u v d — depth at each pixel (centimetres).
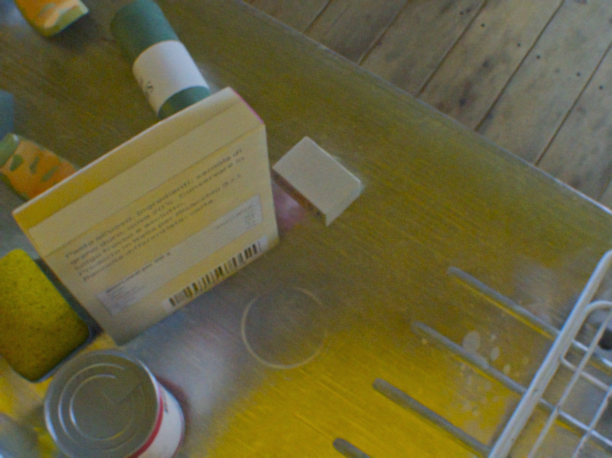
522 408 54.2
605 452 62.4
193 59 75.6
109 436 53.4
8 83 75.2
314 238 69.2
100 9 77.9
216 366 65.5
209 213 55.9
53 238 47.9
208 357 65.8
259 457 62.9
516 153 169.2
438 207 70.0
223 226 59.1
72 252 48.9
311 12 182.4
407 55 177.9
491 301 66.9
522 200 70.1
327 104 73.7
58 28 73.5
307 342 66.1
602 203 165.0
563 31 179.7
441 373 65.0
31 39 76.8
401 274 68.0
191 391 64.8
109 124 73.4
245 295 67.6
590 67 176.3
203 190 52.5
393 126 72.8
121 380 54.5
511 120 172.0
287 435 63.5
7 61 76.0
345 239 69.1
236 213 58.6
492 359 65.3
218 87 74.5
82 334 64.2
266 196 59.4
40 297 64.2
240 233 62.1
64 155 72.4
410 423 63.7
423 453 62.8
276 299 67.4
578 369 62.9
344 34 180.2
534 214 69.6
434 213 69.8
